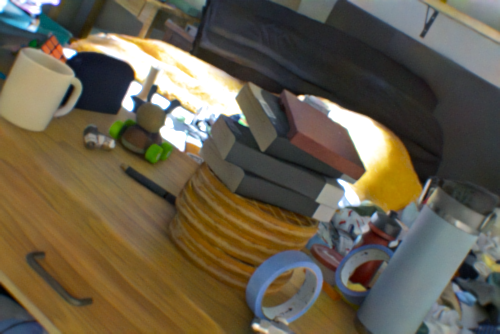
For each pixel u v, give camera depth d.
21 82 1.094
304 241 1.018
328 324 1.052
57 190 1.011
